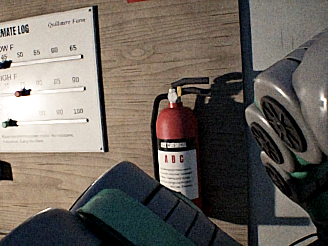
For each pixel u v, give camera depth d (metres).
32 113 1.214
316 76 0.196
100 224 0.152
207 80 0.963
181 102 0.993
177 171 0.970
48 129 1.205
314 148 0.229
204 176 1.093
